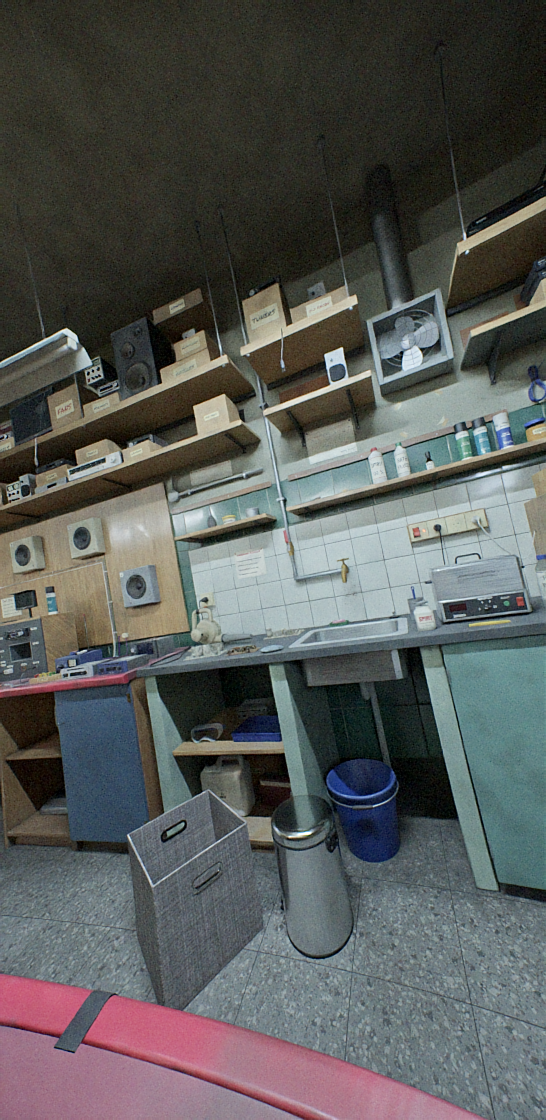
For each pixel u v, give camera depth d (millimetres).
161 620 2368
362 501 1939
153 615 2390
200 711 1976
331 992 1034
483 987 996
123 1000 283
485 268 1586
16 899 1625
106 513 2533
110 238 1884
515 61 1608
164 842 1392
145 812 1672
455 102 1665
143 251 1971
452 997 985
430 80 1581
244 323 2187
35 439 2267
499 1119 815
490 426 1734
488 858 1228
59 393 2271
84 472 2265
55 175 1624
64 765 1847
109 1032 266
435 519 1784
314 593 2025
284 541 2089
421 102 1633
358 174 1819
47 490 2355
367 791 1633
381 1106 211
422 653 1297
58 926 1434
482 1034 919
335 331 1771
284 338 1719
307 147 1677
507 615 1349
